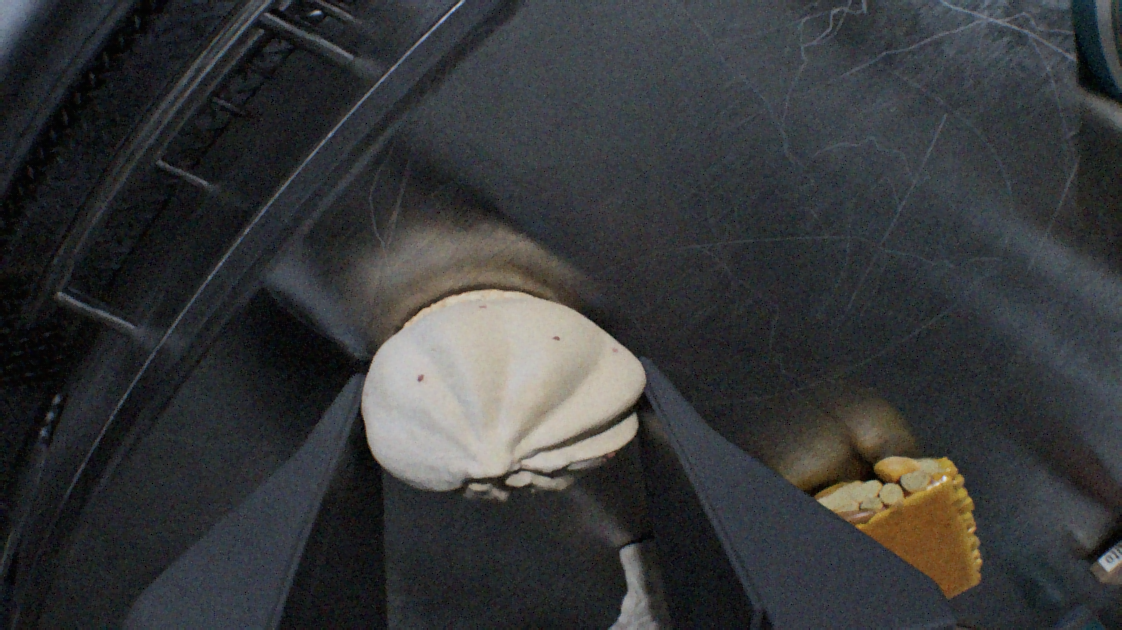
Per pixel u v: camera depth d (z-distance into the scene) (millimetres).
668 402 128
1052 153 151
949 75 134
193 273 191
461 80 117
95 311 240
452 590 190
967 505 190
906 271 161
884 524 185
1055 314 182
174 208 584
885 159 143
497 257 137
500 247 136
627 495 182
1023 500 237
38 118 737
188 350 135
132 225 988
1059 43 134
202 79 205
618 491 181
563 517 182
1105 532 285
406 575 183
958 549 203
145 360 176
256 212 162
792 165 139
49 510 215
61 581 161
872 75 131
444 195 128
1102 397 213
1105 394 213
